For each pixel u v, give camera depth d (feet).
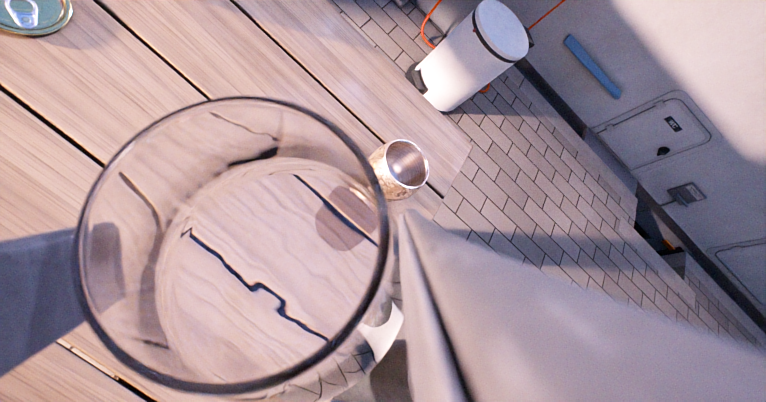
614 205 7.710
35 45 1.379
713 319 8.195
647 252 7.765
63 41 1.427
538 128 7.242
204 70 1.660
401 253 0.274
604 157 8.103
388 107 2.113
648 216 8.960
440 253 0.167
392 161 1.934
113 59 1.492
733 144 7.127
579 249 6.709
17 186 1.232
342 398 2.516
